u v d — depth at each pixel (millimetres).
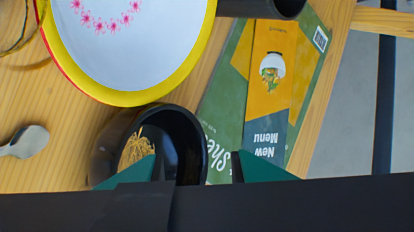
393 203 76
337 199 78
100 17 562
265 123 795
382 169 1027
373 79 1486
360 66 1521
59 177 558
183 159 640
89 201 82
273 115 807
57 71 541
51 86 538
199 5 613
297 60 839
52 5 475
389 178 85
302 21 836
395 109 1421
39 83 527
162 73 584
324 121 1512
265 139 800
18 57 507
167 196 79
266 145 804
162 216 69
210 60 703
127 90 548
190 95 685
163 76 583
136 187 84
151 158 165
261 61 770
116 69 558
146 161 162
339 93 1522
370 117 1448
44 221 76
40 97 530
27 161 528
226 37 720
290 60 822
